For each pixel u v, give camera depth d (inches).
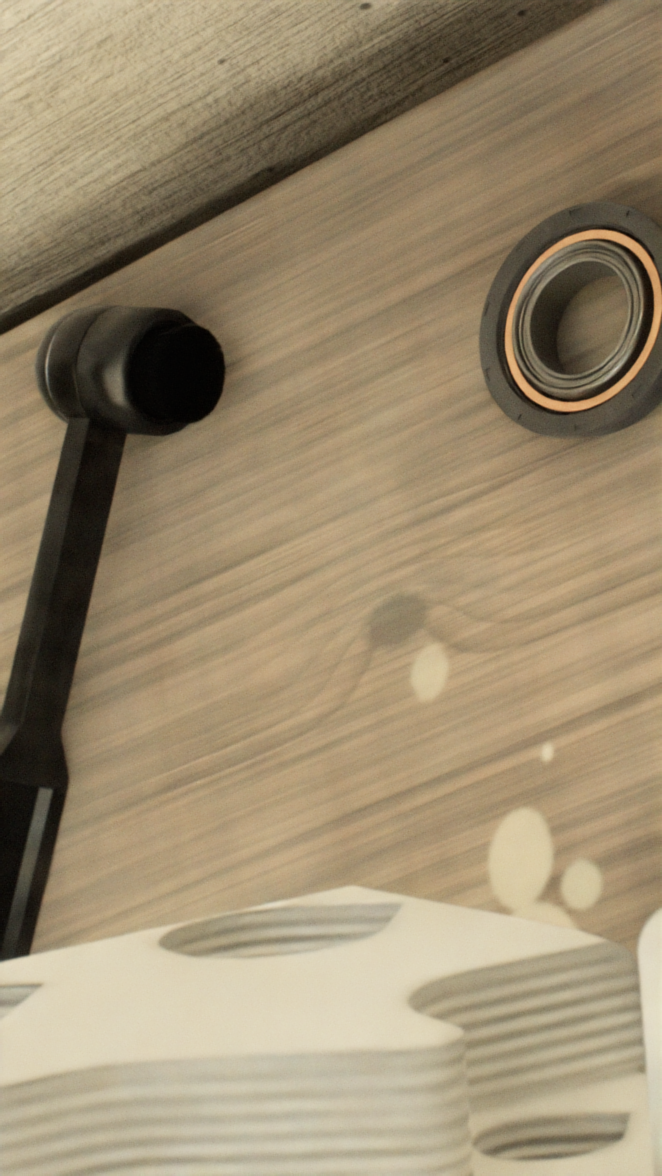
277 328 16.90
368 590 15.85
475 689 15.20
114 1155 2.10
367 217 16.74
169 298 17.53
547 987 2.37
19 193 18.74
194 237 17.57
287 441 16.57
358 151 16.95
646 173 15.58
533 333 15.39
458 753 15.13
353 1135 2.09
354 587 15.92
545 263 15.42
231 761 16.07
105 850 16.44
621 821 14.39
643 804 14.34
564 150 15.98
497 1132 2.29
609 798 14.47
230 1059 2.10
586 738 14.67
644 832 14.29
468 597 15.42
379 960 2.40
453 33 17.97
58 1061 2.12
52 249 19.47
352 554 16.01
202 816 16.08
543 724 14.86
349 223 16.81
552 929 2.47
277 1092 2.10
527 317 15.42
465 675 15.27
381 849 15.25
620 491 15.02
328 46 17.85
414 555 15.73
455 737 15.18
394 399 16.17
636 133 15.71
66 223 19.19
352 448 16.25
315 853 15.51
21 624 17.43
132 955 2.49
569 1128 2.30
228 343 17.11
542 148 16.09
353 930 2.65
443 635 15.44
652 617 14.66
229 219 17.43
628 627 14.73
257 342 16.96
